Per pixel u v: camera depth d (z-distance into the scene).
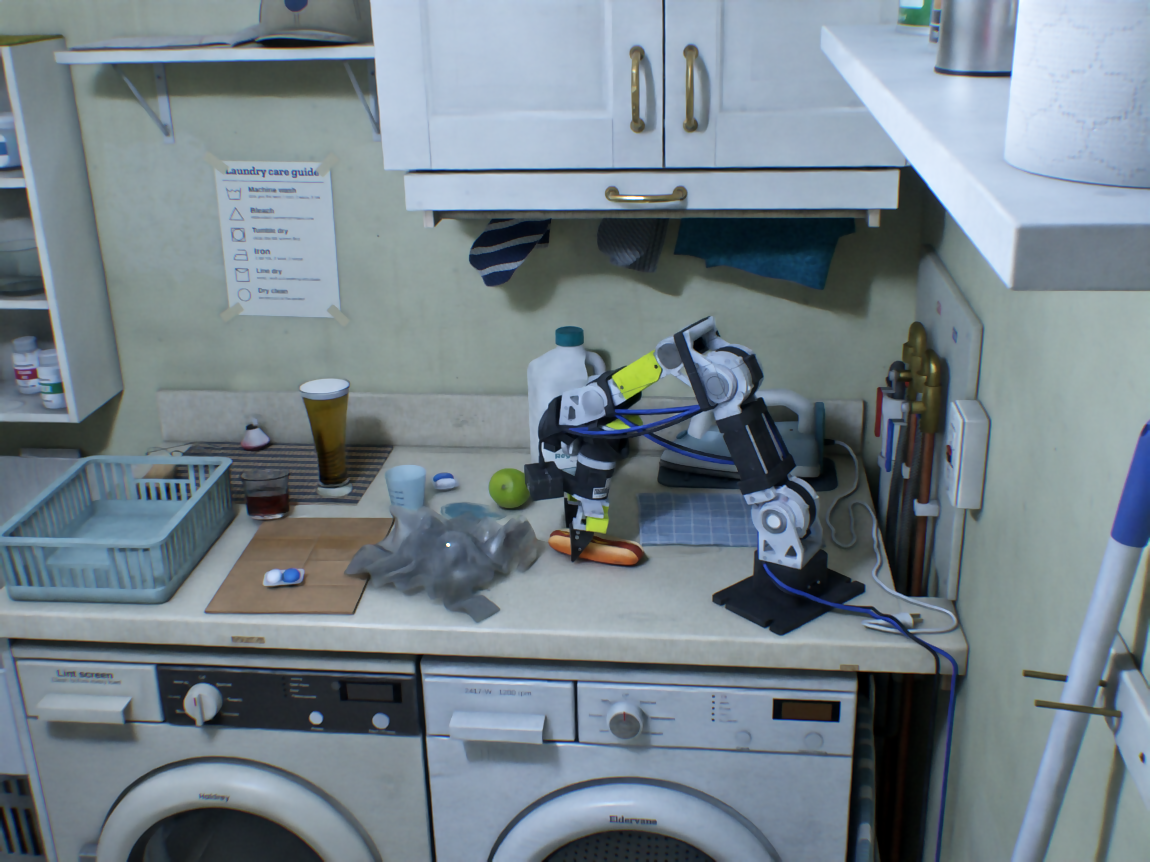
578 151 1.760
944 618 1.677
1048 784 1.002
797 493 1.670
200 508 1.880
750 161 1.738
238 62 2.089
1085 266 0.391
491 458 2.232
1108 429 1.053
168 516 2.035
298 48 1.861
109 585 1.821
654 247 2.007
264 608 1.741
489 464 2.206
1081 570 1.124
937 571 1.768
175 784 1.825
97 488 2.382
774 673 1.691
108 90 2.132
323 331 2.249
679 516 1.987
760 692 1.696
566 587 1.785
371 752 1.810
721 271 2.126
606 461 1.812
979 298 1.587
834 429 2.186
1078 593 1.132
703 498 2.047
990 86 0.711
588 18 1.697
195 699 1.766
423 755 1.807
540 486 1.796
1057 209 0.406
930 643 1.620
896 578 1.882
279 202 2.167
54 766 1.888
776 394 2.075
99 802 1.903
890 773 2.084
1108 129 0.433
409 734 1.787
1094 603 0.947
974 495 1.541
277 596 1.772
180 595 1.794
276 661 1.769
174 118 2.137
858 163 1.722
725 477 2.107
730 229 1.957
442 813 1.836
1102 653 0.952
